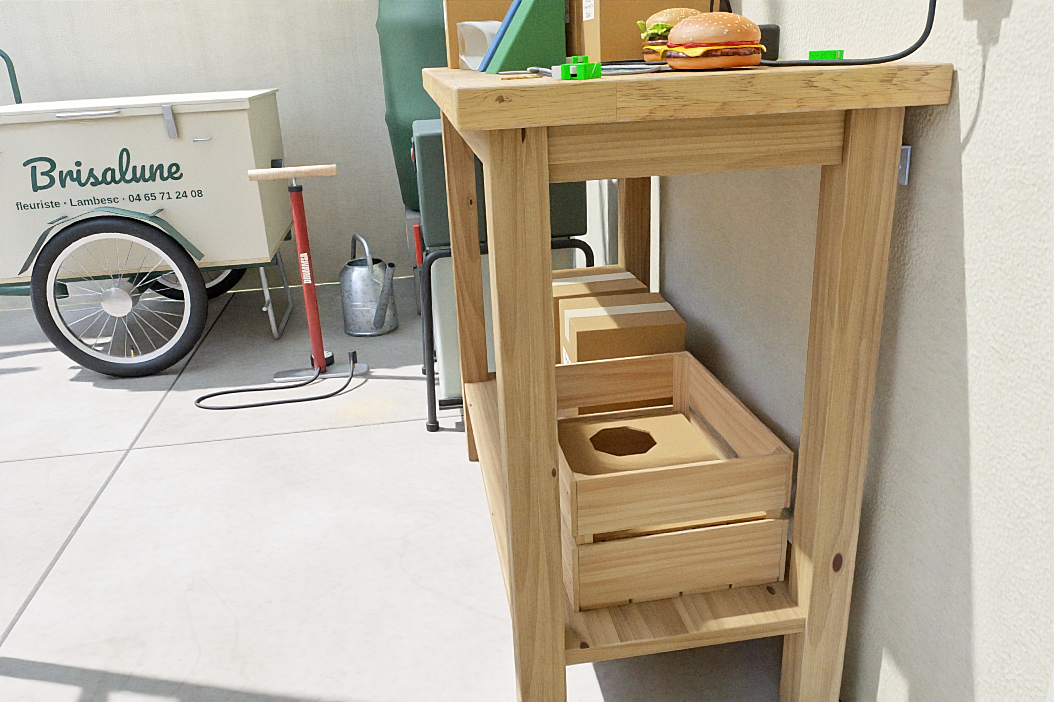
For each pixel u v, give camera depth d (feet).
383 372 8.237
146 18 10.109
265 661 4.347
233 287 11.394
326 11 10.392
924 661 3.181
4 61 10.028
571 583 3.588
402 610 4.702
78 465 6.595
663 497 3.478
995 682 2.767
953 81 2.699
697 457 4.226
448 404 6.928
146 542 5.484
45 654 4.463
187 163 8.103
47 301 8.003
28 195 7.979
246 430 7.087
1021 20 2.374
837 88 2.633
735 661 4.195
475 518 5.596
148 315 10.486
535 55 3.526
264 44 10.412
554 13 3.492
